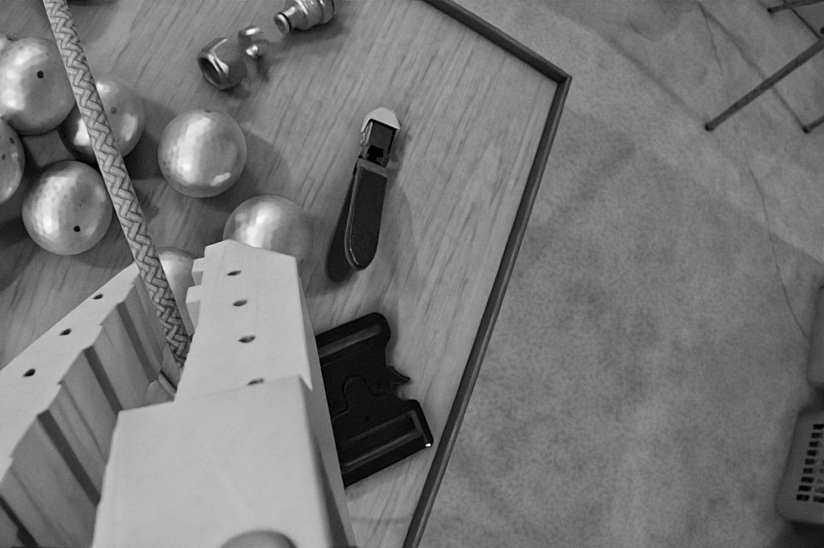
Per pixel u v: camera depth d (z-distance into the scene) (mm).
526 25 1421
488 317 368
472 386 355
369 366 333
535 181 389
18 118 234
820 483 1526
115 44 306
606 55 1511
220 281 95
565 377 1350
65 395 77
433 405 356
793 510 1532
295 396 55
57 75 236
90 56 300
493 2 1392
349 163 352
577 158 1430
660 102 1567
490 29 390
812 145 1850
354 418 327
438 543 1195
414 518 343
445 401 359
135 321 99
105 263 295
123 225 93
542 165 391
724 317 1572
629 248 1462
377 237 314
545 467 1307
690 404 1491
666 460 1443
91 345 85
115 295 97
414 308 358
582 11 1499
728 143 1661
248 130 331
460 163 380
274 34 342
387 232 356
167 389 298
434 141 375
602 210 1442
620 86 1516
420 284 361
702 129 1622
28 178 283
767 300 1654
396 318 353
